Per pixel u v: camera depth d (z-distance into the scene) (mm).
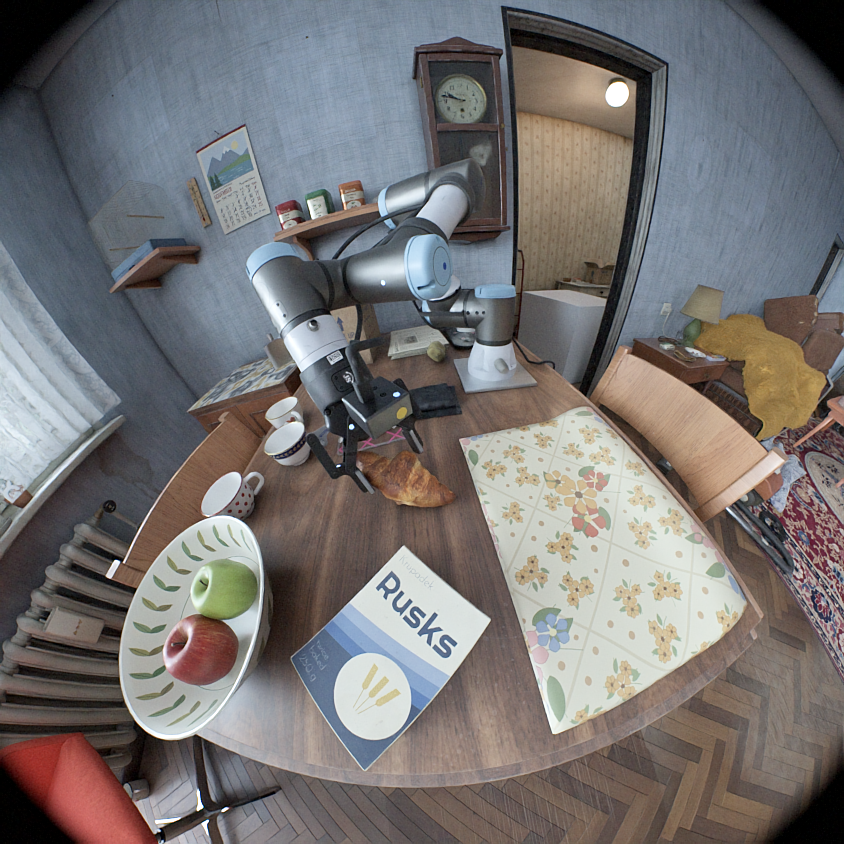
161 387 817
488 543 230
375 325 786
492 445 341
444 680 106
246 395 635
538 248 1986
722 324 761
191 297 696
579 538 208
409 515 272
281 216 523
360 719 87
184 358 882
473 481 299
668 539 166
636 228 696
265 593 149
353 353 125
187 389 993
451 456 340
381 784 75
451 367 581
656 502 197
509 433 355
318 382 190
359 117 397
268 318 858
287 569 227
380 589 162
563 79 563
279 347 733
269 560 236
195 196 432
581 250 1971
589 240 1879
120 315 554
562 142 1176
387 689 103
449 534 246
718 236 569
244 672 92
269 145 401
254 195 507
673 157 379
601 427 305
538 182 1494
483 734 96
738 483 166
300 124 377
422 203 223
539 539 219
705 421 231
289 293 165
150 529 197
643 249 719
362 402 152
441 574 212
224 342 884
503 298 368
